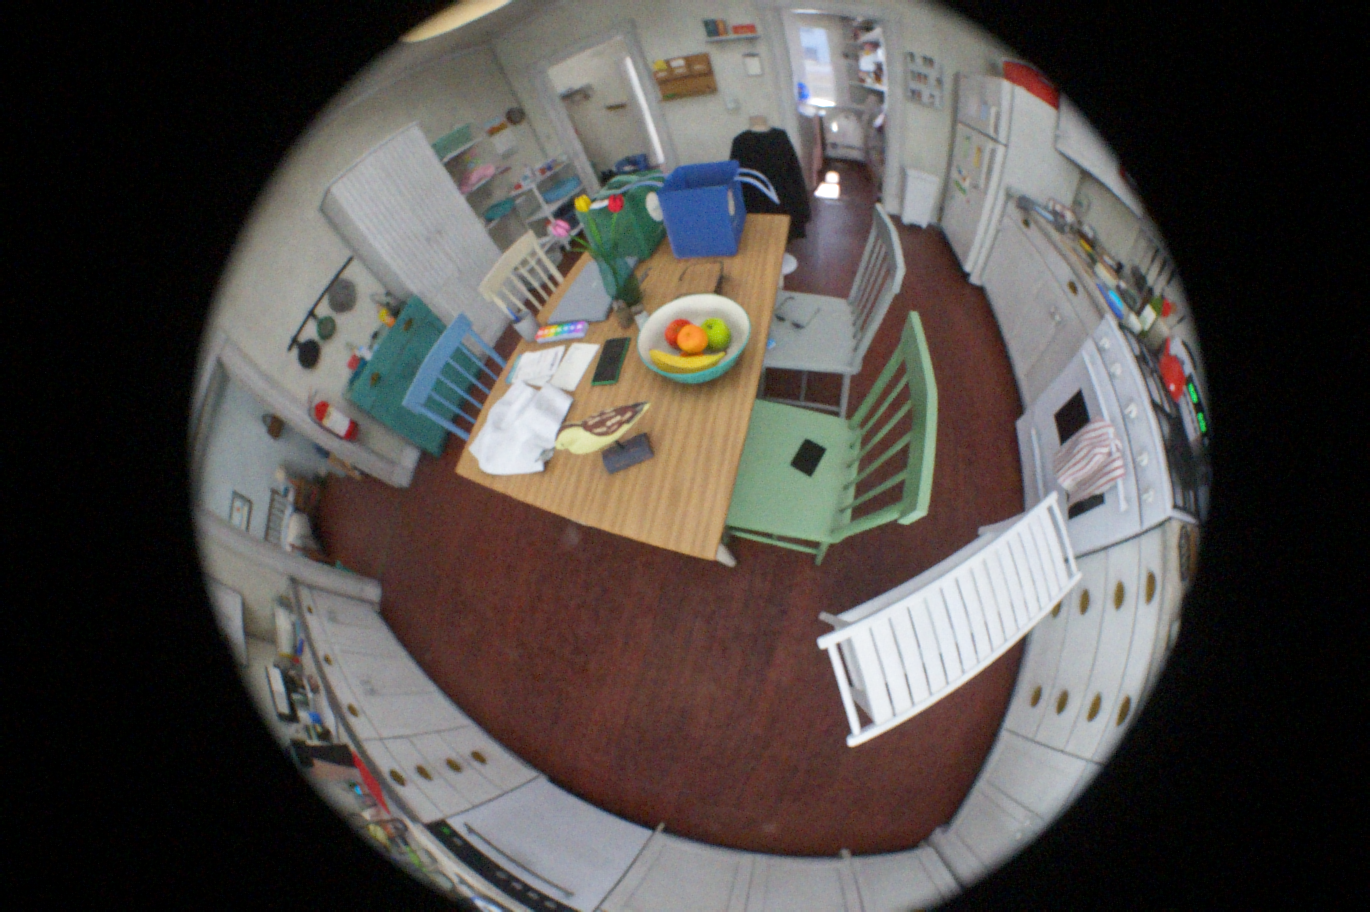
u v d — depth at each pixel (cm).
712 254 91.5
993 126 50.5
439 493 177.3
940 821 42.3
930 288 164.8
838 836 57.6
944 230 172.3
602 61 181.7
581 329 86.2
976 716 69.3
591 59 175.6
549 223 245.2
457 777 54.5
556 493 68.5
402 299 147.8
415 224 117.5
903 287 168.6
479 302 198.4
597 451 70.6
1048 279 73.7
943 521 112.5
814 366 104.1
